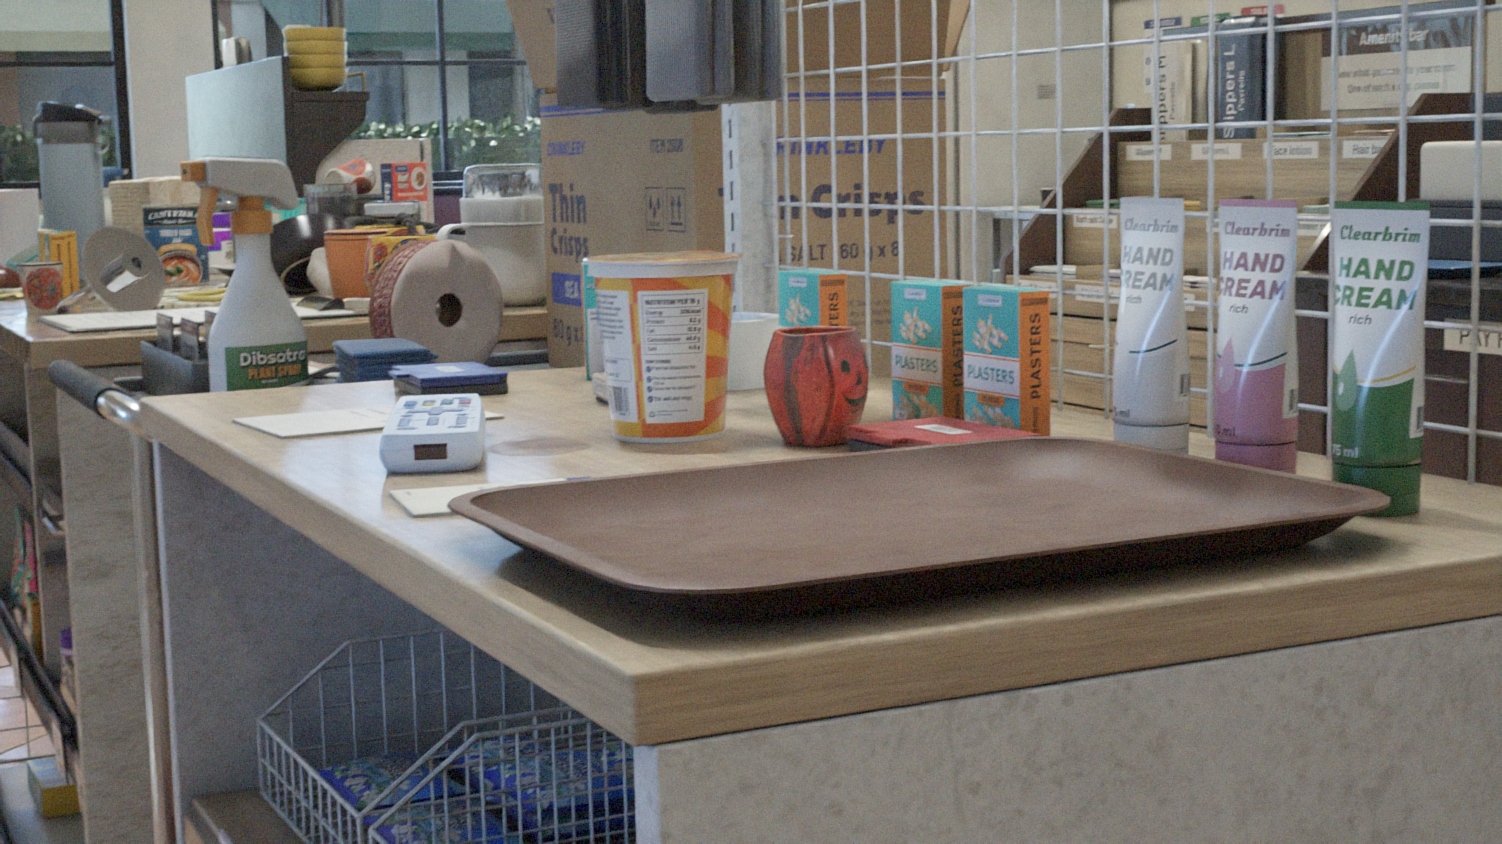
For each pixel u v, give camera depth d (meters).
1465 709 0.849
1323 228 3.561
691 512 0.966
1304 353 3.296
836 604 0.762
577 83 1.523
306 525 1.085
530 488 0.951
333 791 1.369
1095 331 3.910
